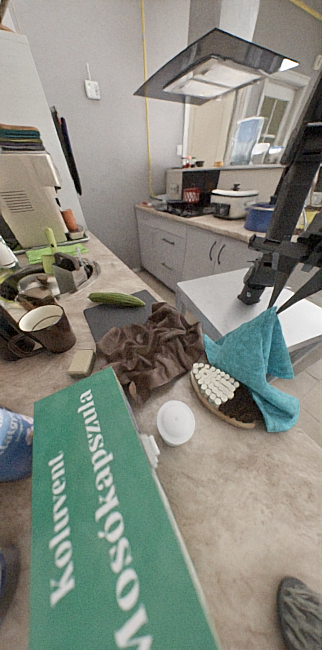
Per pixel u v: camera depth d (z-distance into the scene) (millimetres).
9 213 714
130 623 89
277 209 360
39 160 665
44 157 667
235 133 2107
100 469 136
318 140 299
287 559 160
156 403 272
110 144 1558
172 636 86
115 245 2190
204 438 234
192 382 286
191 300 519
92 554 105
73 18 1089
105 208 1864
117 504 121
